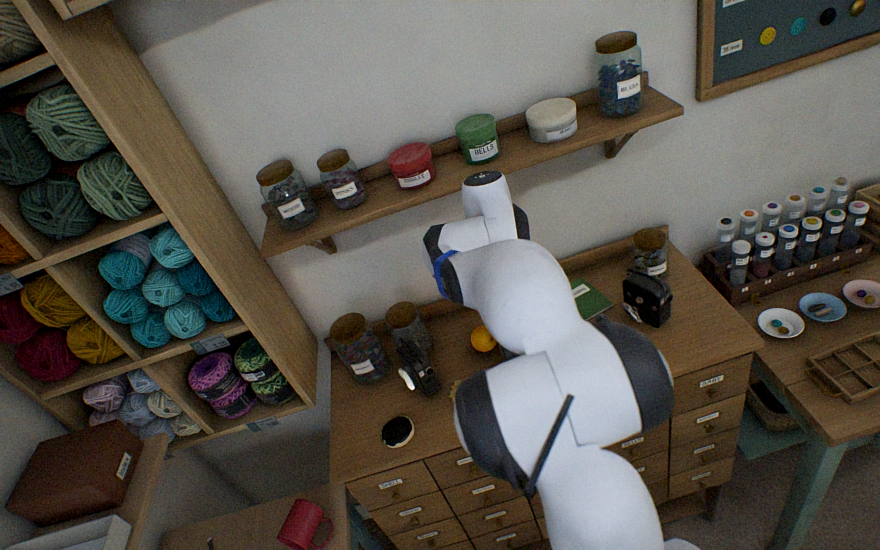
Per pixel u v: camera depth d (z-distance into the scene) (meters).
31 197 0.852
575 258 1.366
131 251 0.977
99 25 0.827
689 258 1.463
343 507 1.268
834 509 1.583
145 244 1.017
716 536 1.633
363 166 1.139
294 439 1.681
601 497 0.431
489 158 1.042
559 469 0.463
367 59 1.002
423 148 1.046
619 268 1.349
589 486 0.439
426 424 1.155
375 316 1.411
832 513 1.577
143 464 1.065
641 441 1.220
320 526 1.246
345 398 1.286
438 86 1.057
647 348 0.470
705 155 1.259
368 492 1.170
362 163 1.135
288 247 1.051
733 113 1.198
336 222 1.045
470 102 1.088
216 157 1.073
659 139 1.212
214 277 0.979
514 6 0.983
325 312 1.375
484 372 0.510
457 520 1.317
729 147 1.255
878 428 1.009
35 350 1.038
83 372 1.108
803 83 1.177
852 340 1.129
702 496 1.739
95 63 0.783
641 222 1.356
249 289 1.094
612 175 1.253
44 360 1.060
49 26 0.696
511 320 0.505
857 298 1.227
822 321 1.195
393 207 1.033
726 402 1.179
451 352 1.299
